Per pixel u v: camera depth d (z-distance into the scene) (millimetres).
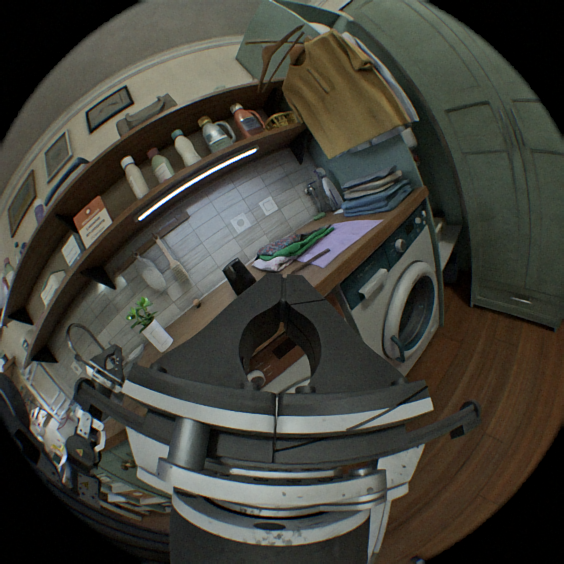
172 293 852
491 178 382
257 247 995
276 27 318
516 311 490
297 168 1003
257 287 88
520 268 410
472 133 330
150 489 320
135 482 290
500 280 565
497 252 533
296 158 987
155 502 339
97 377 222
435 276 693
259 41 294
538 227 230
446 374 687
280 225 1025
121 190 649
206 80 651
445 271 1118
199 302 801
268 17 252
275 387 482
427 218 676
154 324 567
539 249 259
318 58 337
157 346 565
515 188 282
